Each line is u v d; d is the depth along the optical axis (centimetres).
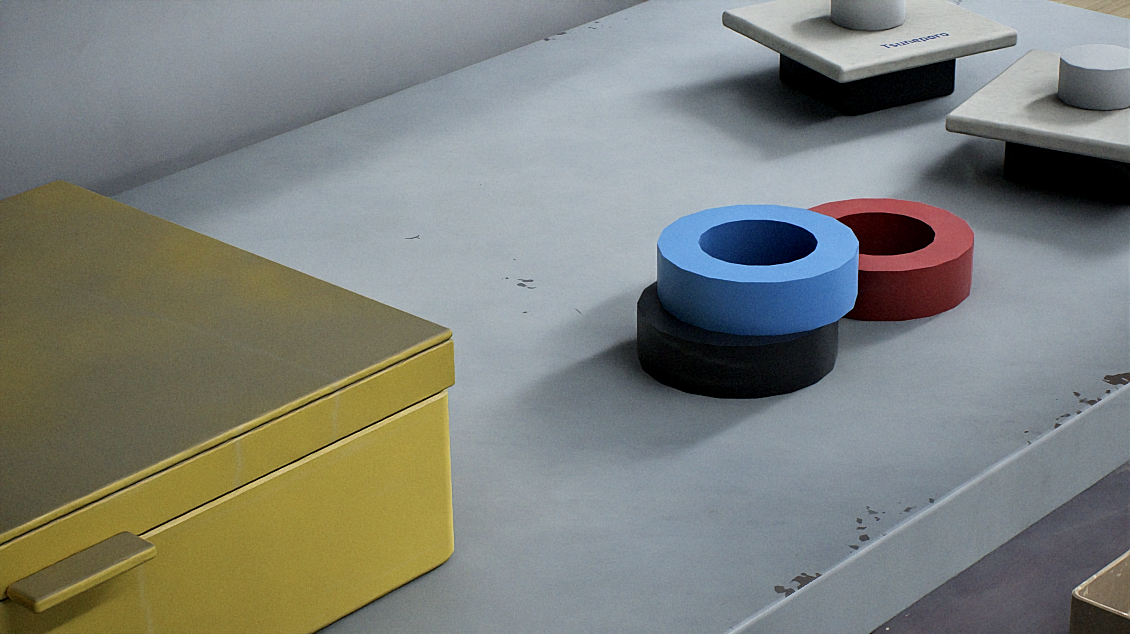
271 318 70.5
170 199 97.3
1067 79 95.9
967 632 146.2
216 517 65.0
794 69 106.5
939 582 76.2
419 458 70.1
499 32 115.0
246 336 69.5
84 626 62.7
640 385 82.3
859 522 74.0
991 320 86.2
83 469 62.8
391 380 68.5
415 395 69.3
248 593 66.6
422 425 69.9
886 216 90.1
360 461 68.4
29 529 60.6
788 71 106.9
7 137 96.6
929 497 75.3
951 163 99.1
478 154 100.9
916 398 81.1
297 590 68.0
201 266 73.8
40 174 98.3
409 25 110.7
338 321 70.3
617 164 99.6
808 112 104.4
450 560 72.5
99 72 99.0
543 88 107.6
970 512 76.5
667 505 75.1
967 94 105.9
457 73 109.5
